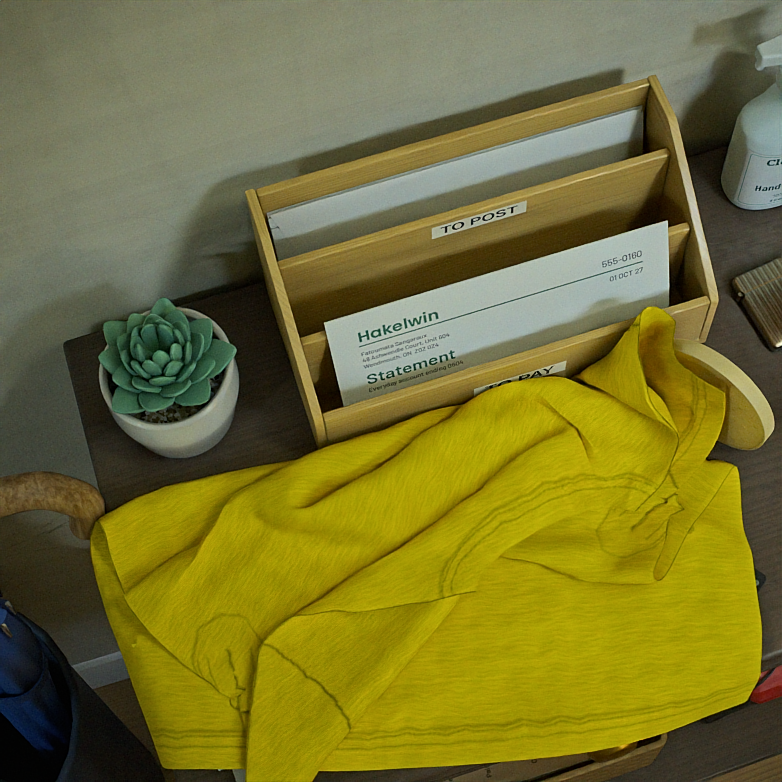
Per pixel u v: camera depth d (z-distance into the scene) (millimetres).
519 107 966
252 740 882
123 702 1724
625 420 950
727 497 952
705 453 941
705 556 918
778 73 935
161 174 909
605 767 1421
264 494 924
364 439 938
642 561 911
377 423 949
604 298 958
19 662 1100
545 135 940
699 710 919
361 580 915
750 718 1522
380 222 955
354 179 923
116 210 927
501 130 925
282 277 919
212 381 944
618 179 940
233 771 896
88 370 1008
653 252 942
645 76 979
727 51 981
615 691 904
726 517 942
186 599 921
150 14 780
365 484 914
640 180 949
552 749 896
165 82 834
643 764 1484
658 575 910
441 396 943
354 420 934
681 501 941
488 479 938
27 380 1076
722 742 1514
